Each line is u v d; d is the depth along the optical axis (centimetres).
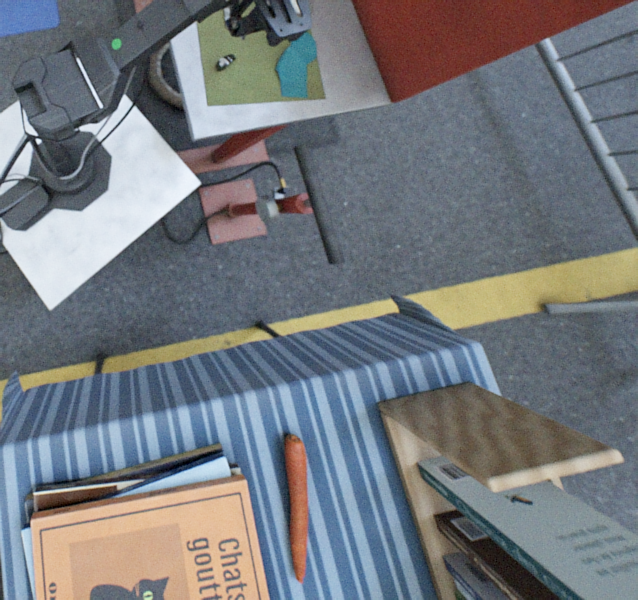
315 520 44.7
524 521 35.5
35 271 75.3
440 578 42.3
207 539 40.9
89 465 46.0
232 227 124.3
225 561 40.4
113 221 77.8
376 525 44.6
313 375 49.3
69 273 75.2
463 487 40.3
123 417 47.9
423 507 44.0
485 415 41.4
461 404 44.0
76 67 39.0
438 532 43.4
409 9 63.1
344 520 44.7
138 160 81.1
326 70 72.4
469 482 40.8
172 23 33.1
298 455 44.0
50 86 38.1
